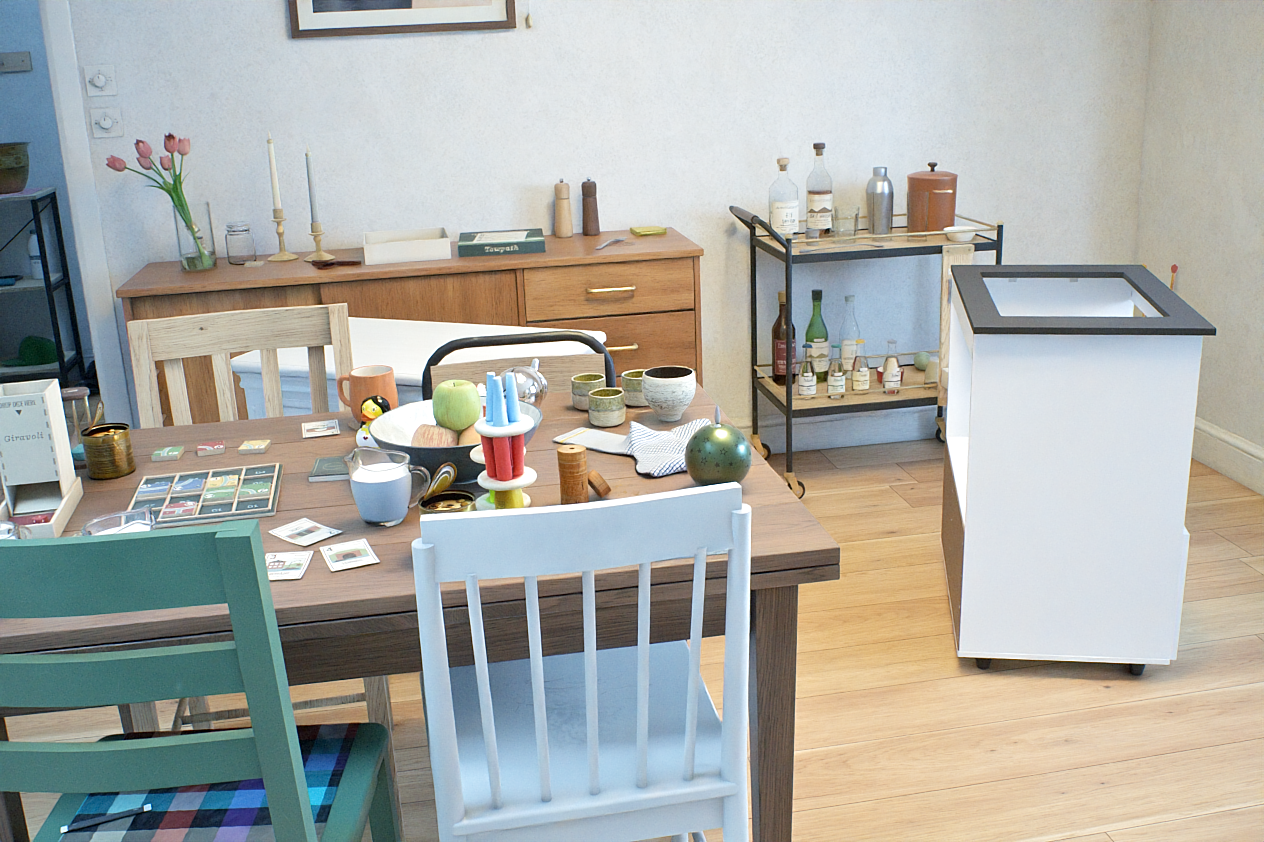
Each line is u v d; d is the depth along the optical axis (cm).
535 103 378.3
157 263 367.7
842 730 254.8
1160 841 214.9
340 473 193.6
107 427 202.1
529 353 277.7
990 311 261.6
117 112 356.4
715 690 272.6
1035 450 256.2
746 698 155.9
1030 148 411.3
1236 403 380.9
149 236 368.8
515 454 165.3
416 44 367.1
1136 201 423.8
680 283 356.5
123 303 329.9
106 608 118.5
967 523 263.5
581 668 191.0
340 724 177.1
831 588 320.2
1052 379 251.2
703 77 385.2
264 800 159.5
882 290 416.3
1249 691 261.8
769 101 391.1
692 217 397.4
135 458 207.5
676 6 377.5
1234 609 298.8
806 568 161.2
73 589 117.6
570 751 168.6
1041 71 404.3
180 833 153.0
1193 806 224.1
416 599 152.5
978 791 232.1
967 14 394.4
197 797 160.5
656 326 358.9
